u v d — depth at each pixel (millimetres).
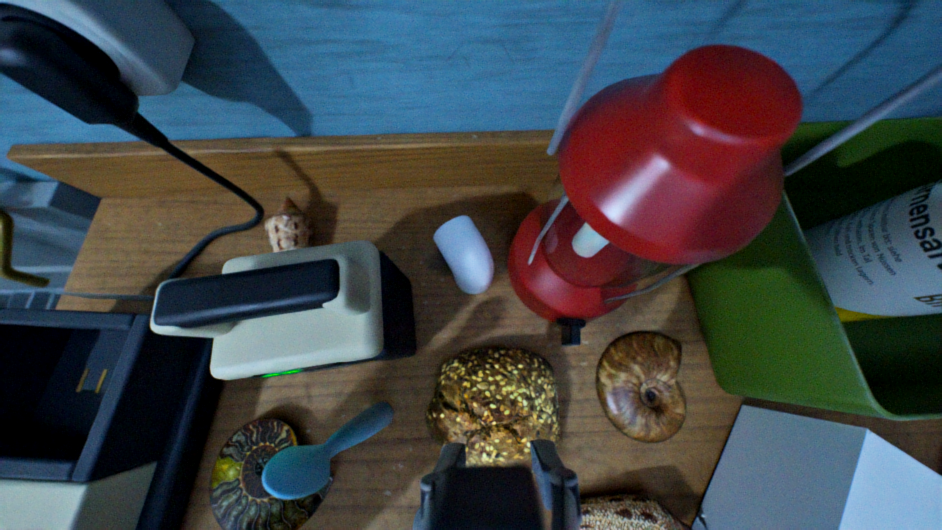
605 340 273
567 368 266
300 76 213
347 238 308
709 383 261
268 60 201
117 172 283
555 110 250
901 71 223
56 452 193
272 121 253
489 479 66
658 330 275
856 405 163
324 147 259
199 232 311
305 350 161
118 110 158
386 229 310
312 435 251
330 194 324
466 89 227
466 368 238
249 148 260
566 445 247
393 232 309
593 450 245
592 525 211
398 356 219
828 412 253
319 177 300
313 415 256
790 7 179
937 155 257
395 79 218
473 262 244
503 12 177
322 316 167
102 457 185
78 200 337
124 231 312
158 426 217
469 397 223
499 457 217
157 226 314
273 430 240
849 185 301
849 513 158
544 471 127
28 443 206
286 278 137
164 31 166
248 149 260
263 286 135
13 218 336
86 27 138
